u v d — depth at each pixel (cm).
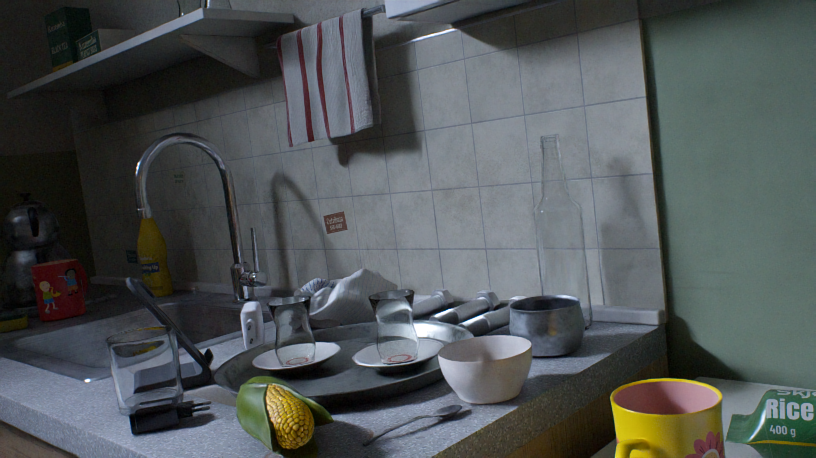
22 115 207.9
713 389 60.2
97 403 92.4
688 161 93.3
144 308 161.1
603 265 102.9
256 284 146.8
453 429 69.3
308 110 131.5
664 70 93.6
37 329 151.4
